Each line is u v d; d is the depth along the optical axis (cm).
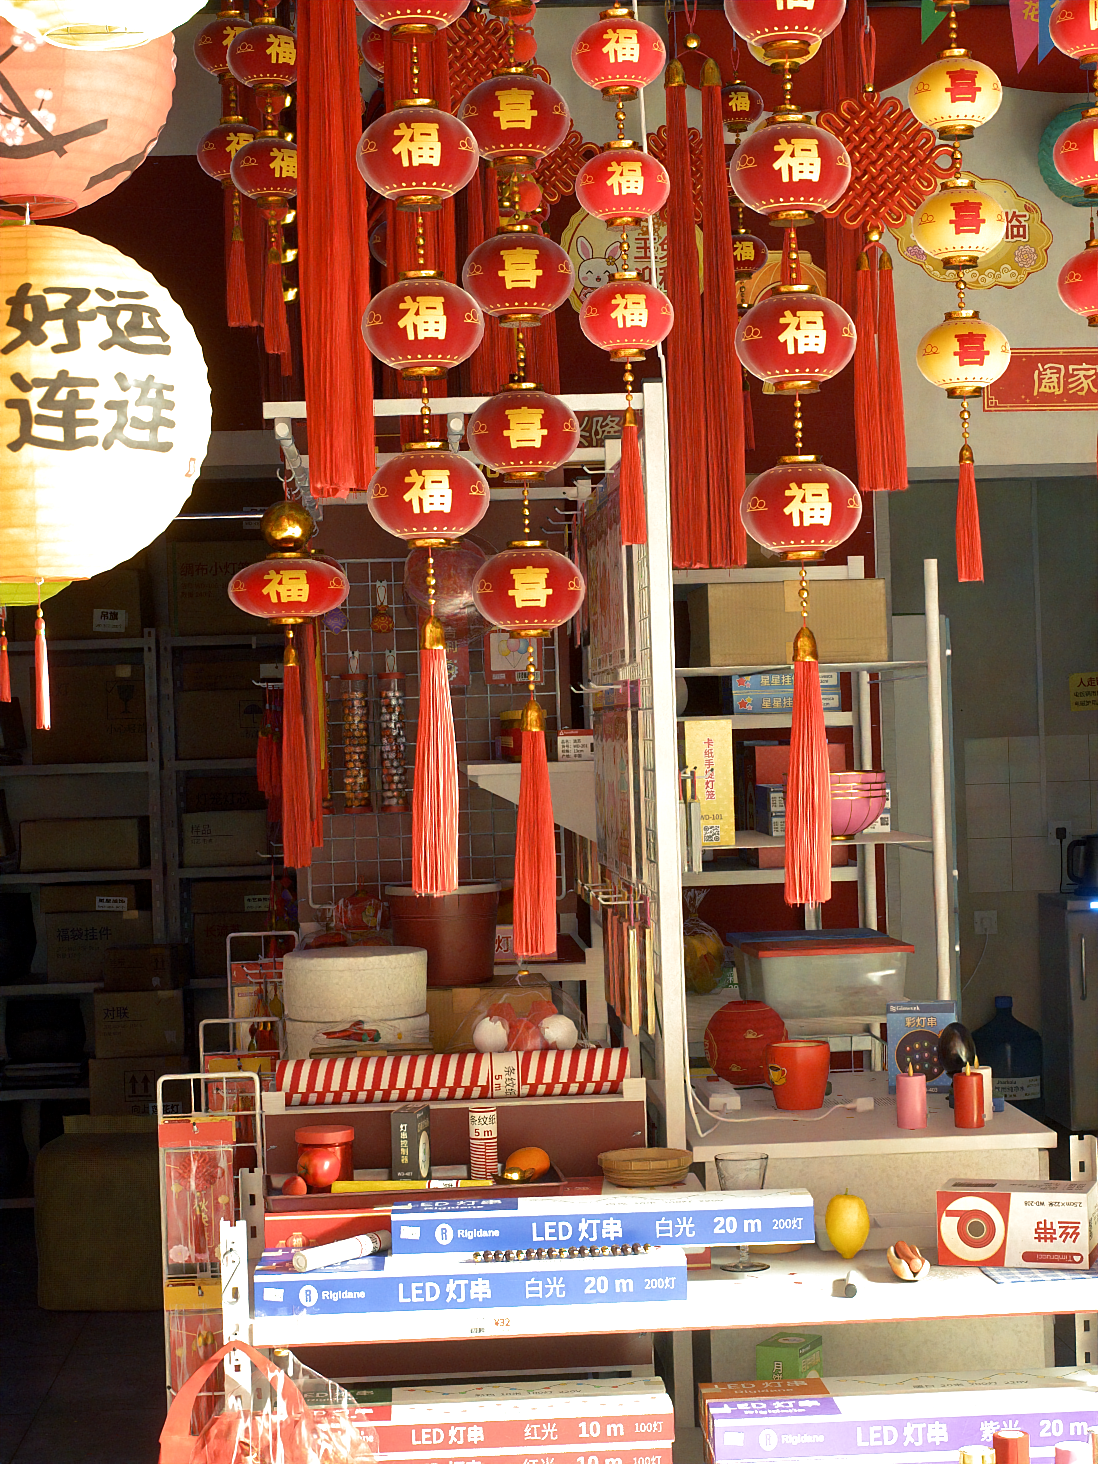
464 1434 392.6
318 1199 413.5
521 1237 401.6
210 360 701.4
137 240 700.5
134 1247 745.0
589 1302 393.2
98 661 938.6
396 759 607.9
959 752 1044.5
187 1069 865.5
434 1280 392.3
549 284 393.0
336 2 397.1
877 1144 446.8
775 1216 402.1
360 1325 390.2
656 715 444.4
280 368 547.7
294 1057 473.7
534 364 583.6
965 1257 412.7
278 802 681.3
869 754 616.9
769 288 708.4
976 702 1044.8
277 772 625.0
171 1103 865.5
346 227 395.9
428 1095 448.0
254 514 696.1
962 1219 412.7
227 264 488.3
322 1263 394.0
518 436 391.4
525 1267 392.8
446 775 365.9
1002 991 1045.5
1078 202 683.2
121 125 329.8
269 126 427.5
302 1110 443.0
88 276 323.2
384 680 615.2
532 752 398.0
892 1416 396.0
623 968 474.2
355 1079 446.4
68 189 332.5
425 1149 430.7
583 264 706.0
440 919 498.1
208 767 893.9
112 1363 686.3
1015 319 712.1
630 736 451.1
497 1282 392.7
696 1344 471.4
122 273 327.8
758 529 366.0
